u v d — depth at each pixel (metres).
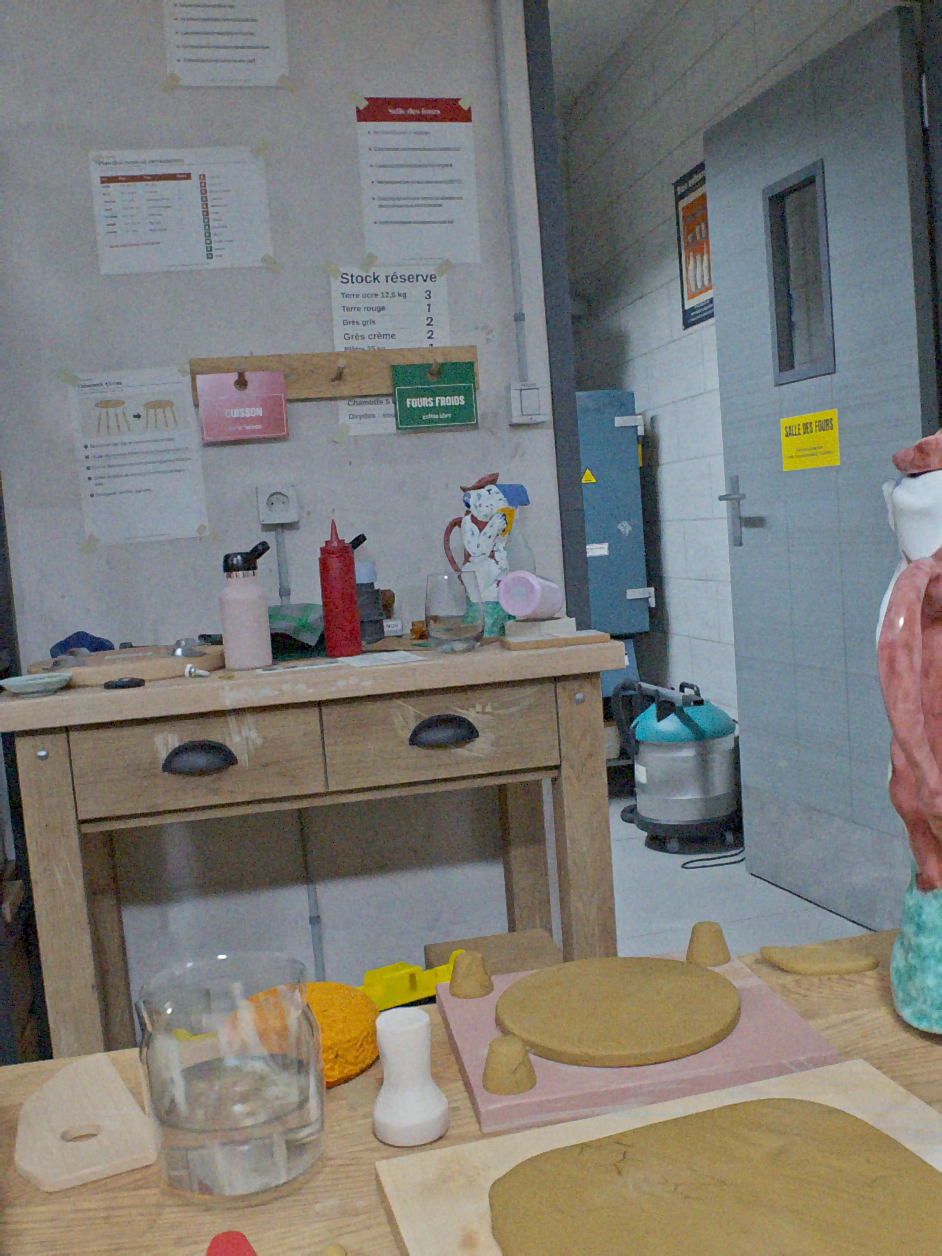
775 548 3.105
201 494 2.113
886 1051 0.509
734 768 3.710
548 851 2.298
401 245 2.154
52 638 2.079
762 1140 0.411
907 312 2.521
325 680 1.684
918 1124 0.424
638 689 3.796
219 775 1.692
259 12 2.072
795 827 3.141
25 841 2.054
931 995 0.508
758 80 3.260
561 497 2.246
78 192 2.033
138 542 2.097
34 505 2.057
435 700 1.749
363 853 2.223
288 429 2.109
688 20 3.658
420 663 1.711
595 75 4.510
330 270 2.130
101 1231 0.415
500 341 2.206
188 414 2.098
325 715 1.717
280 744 1.707
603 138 4.502
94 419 2.066
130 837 2.132
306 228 2.118
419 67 2.138
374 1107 0.469
